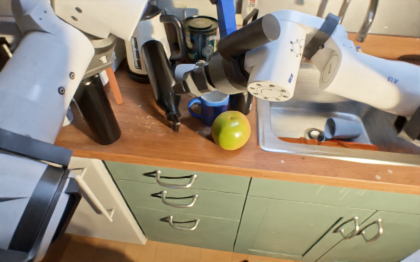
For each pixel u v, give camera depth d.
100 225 1.129
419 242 0.868
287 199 0.739
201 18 0.854
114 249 1.302
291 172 0.585
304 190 0.689
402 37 0.892
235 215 0.872
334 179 0.580
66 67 0.238
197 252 1.293
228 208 0.837
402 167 0.594
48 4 0.238
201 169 0.623
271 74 0.310
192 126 0.693
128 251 1.295
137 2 0.293
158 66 0.681
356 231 0.755
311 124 0.962
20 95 0.204
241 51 0.342
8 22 0.570
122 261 1.260
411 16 0.849
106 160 0.654
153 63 0.686
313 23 0.326
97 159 0.656
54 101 0.226
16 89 0.204
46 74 0.222
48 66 0.225
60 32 0.237
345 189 0.658
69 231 1.281
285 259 1.268
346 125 0.859
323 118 0.986
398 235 0.845
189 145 0.644
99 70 0.470
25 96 0.206
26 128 0.203
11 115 0.197
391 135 0.791
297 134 0.925
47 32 0.232
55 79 0.228
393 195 0.650
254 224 0.910
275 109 1.023
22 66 0.215
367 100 0.338
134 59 0.788
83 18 0.297
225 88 0.422
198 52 0.840
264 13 0.915
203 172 0.688
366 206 0.710
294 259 1.158
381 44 0.922
